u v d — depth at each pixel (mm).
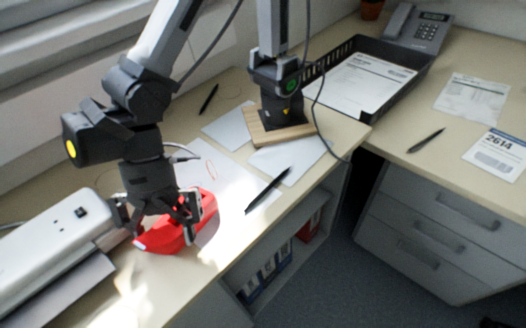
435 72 885
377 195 883
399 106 792
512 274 723
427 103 793
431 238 796
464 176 627
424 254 925
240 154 634
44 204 578
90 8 536
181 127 705
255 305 1056
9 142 518
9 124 503
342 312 1097
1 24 482
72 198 498
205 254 488
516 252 668
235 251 488
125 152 411
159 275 469
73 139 352
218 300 581
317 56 989
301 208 927
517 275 714
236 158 627
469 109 765
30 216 561
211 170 609
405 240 944
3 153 521
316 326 1072
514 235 640
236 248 492
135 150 408
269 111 624
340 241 1284
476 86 827
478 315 1063
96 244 471
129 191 423
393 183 796
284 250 980
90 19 502
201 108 734
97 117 351
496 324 993
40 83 512
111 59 566
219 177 595
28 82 517
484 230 689
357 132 656
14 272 417
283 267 1118
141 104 364
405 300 1111
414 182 739
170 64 374
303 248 1186
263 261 821
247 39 867
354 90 837
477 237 719
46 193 596
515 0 924
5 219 560
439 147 686
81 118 359
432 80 860
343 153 617
